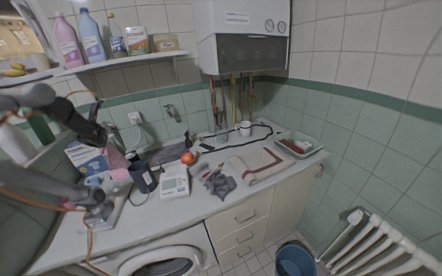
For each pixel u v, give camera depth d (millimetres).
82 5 487
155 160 791
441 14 251
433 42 269
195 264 722
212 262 911
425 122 324
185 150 864
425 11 266
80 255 347
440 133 296
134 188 610
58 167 546
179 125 979
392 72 382
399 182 431
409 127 373
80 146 620
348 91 560
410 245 349
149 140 936
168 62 779
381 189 505
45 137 526
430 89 296
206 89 945
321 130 748
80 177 695
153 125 904
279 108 1024
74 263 435
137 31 586
